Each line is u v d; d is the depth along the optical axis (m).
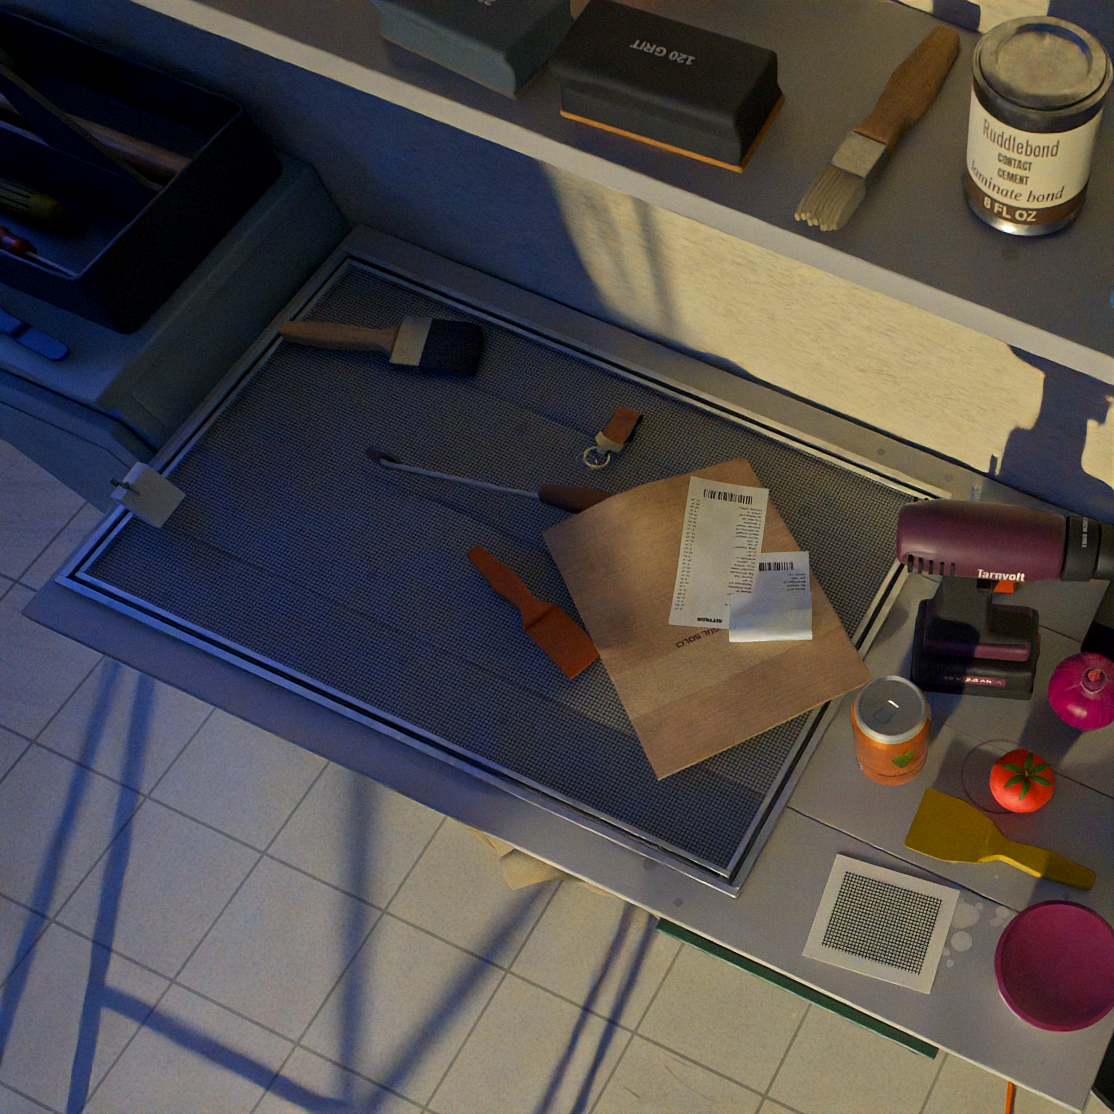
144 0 0.601
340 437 0.972
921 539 0.704
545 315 1.037
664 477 0.980
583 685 0.907
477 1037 1.514
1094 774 0.898
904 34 0.597
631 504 0.925
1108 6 0.557
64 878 1.567
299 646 0.901
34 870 1.570
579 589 0.922
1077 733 0.910
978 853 0.862
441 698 0.890
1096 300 0.538
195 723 1.655
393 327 0.998
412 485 0.967
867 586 0.950
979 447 0.965
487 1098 1.487
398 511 0.957
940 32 0.579
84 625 0.908
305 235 1.044
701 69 0.537
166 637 0.907
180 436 0.965
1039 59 0.492
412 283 1.035
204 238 0.958
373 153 0.960
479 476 0.964
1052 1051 0.820
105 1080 1.476
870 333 0.886
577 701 0.902
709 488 0.956
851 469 0.981
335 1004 1.522
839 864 0.862
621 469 0.981
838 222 0.538
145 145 0.976
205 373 1.006
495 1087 1.492
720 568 0.936
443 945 1.556
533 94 0.570
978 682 0.886
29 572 1.731
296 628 0.907
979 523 0.700
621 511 0.925
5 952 1.529
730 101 0.531
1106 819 0.885
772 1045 1.526
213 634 0.901
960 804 0.875
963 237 0.548
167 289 0.946
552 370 1.006
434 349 0.995
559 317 1.036
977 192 0.540
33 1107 1.461
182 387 0.990
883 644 0.931
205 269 0.966
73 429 1.002
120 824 1.598
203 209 0.945
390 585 0.924
